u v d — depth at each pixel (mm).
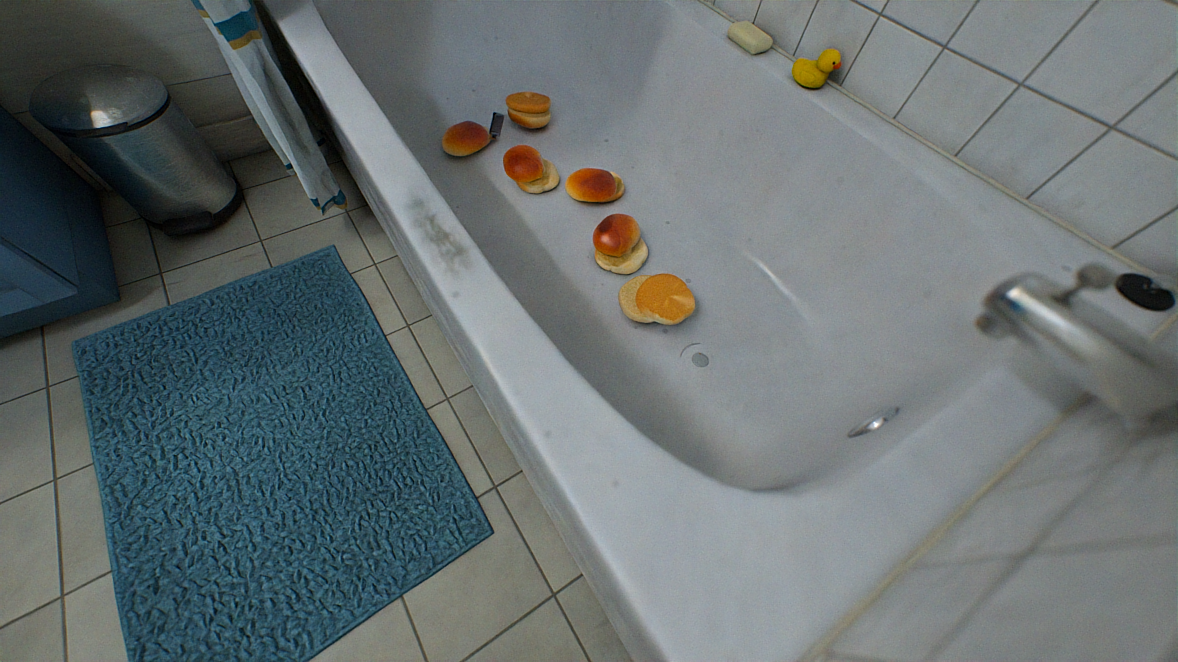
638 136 1137
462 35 1208
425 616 713
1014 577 279
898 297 744
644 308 825
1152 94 524
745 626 357
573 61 1227
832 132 763
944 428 459
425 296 875
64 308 939
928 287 697
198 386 883
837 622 363
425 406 897
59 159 1058
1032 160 625
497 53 1264
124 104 886
